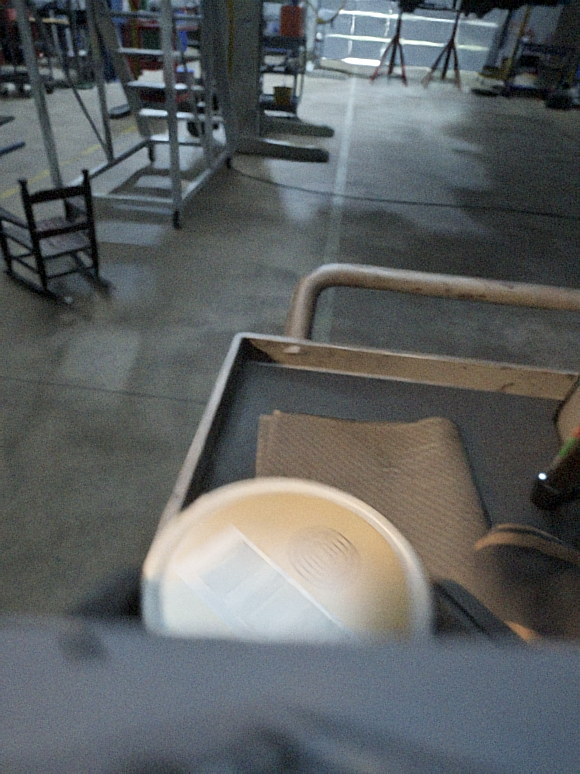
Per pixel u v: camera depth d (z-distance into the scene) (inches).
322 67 411.51
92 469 56.50
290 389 17.03
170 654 2.02
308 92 313.12
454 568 11.26
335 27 509.69
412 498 13.21
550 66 349.63
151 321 82.48
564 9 349.41
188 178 147.99
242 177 152.13
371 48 518.39
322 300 91.87
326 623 4.31
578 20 348.14
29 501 52.43
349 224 124.85
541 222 136.37
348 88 342.22
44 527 50.02
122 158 137.43
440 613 4.32
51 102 234.89
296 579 4.58
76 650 1.97
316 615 4.35
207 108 120.47
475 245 119.06
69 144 172.59
